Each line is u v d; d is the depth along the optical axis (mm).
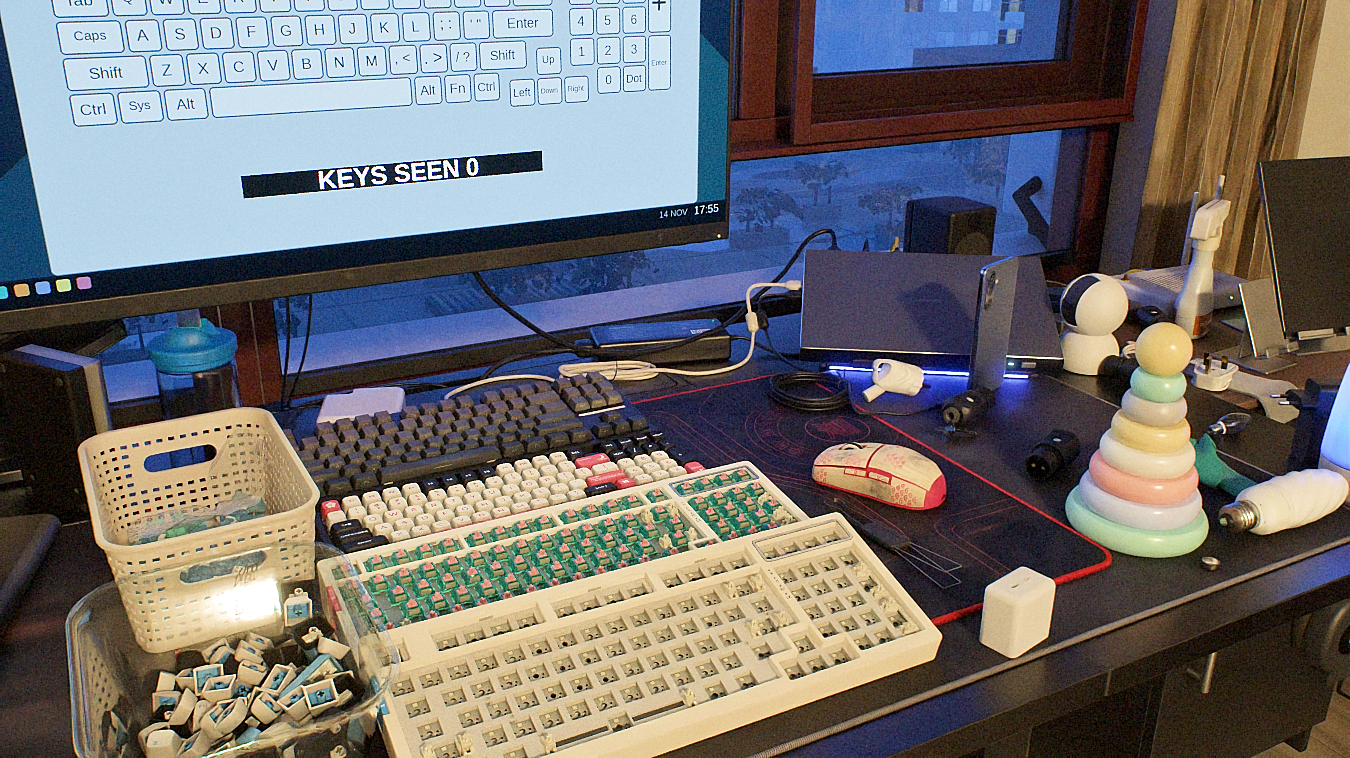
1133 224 2077
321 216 1030
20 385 1014
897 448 1068
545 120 1101
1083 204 2088
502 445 1095
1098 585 929
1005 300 1283
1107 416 1255
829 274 1488
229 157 977
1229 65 1893
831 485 1080
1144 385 959
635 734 718
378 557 872
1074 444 1121
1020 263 1491
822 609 837
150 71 927
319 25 977
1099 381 1361
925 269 1488
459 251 1103
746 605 830
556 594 806
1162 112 1885
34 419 1022
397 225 1066
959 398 1213
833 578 871
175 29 926
